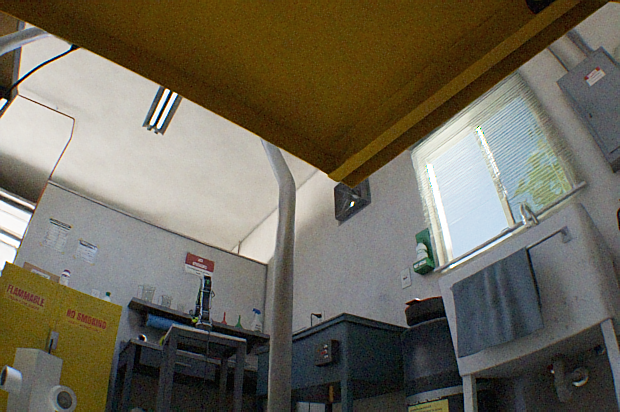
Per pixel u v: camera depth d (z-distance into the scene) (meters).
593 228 0.839
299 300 2.975
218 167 3.481
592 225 0.845
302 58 0.302
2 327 1.548
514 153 1.679
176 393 2.513
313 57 0.301
